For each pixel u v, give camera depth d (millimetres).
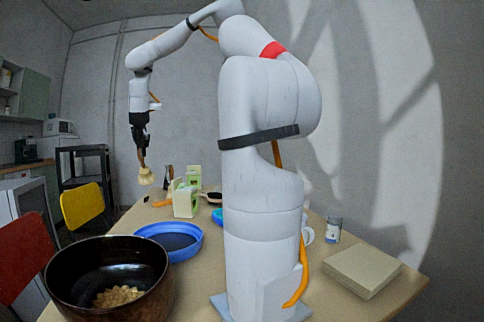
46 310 135
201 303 258
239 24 269
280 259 185
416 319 221
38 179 732
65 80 2229
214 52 2793
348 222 544
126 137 2652
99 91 2445
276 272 186
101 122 2522
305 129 193
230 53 294
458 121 193
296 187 185
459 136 196
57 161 1337
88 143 2501
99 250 275
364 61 423
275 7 922
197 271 348
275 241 181
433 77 231
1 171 768
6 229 233
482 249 119
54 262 175
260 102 164
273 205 176
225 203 201
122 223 555
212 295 279
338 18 473
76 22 1873
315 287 285
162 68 2648
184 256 381
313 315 220
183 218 637
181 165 2893
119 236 296
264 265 183
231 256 201
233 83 162
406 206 336
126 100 2582
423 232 279
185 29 433
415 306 241
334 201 619
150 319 162
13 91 955
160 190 1040
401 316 269
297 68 175
